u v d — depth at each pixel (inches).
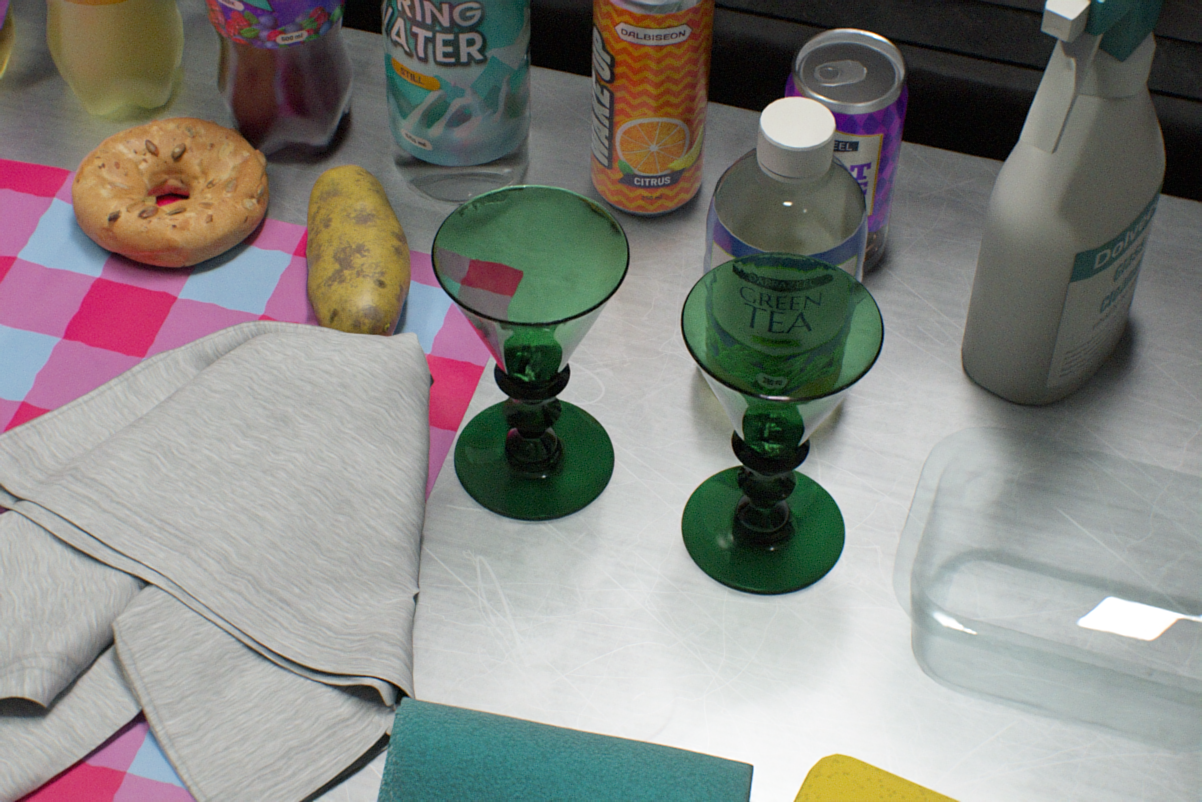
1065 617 38.56
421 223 44.33
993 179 45.27
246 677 37.43
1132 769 36.68
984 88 45.92
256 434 39.34
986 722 37.22
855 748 36.88
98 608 37.52
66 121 46.06
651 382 41.80
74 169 45.19
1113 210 38.62
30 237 43.86
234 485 38.85
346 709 37.12
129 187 43.53
